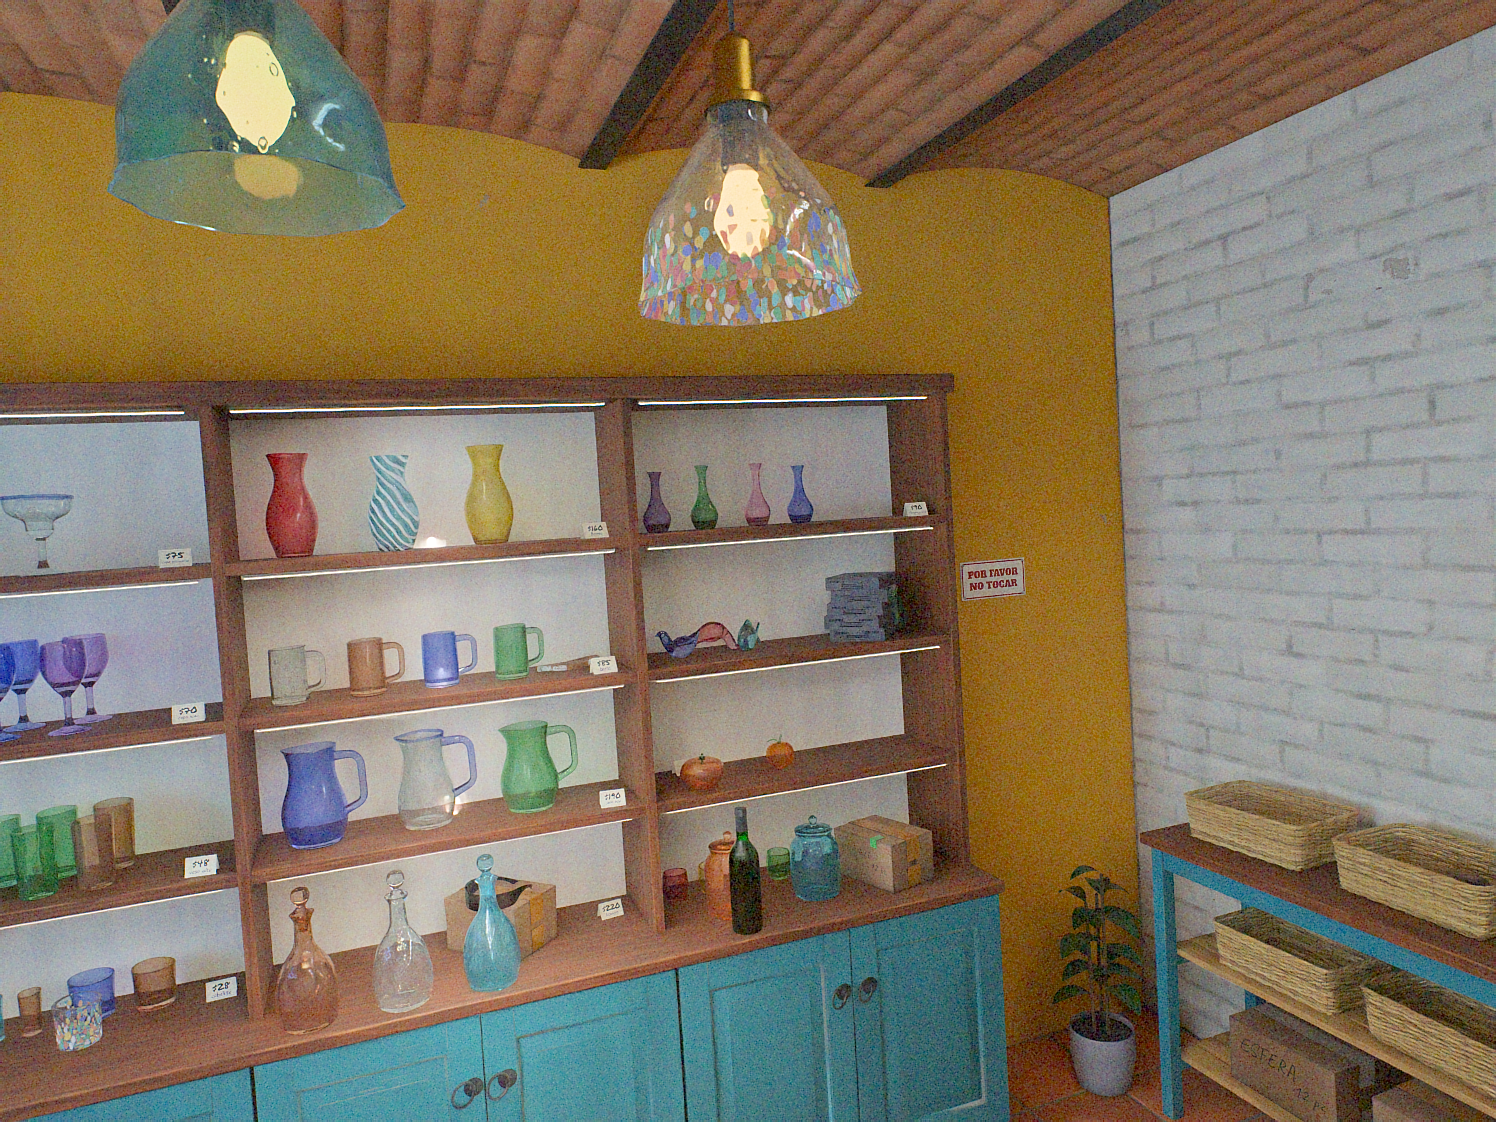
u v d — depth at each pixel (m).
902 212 2.981
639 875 2.543
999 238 3.105
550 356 2.613
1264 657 2.813
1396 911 2.171
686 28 1.906
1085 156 2.980
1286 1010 2.426
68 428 2.219
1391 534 2.444
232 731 2.089
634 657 2.427
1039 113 2.637
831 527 2.585
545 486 2.601
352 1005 2.160
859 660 2.941
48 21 1.880
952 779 2.766
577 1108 2.238
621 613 2.518
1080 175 3.125
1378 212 2.413
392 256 2.468
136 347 2.275
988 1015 2.629
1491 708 2.252
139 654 2.277
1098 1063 2.861
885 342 2.968
